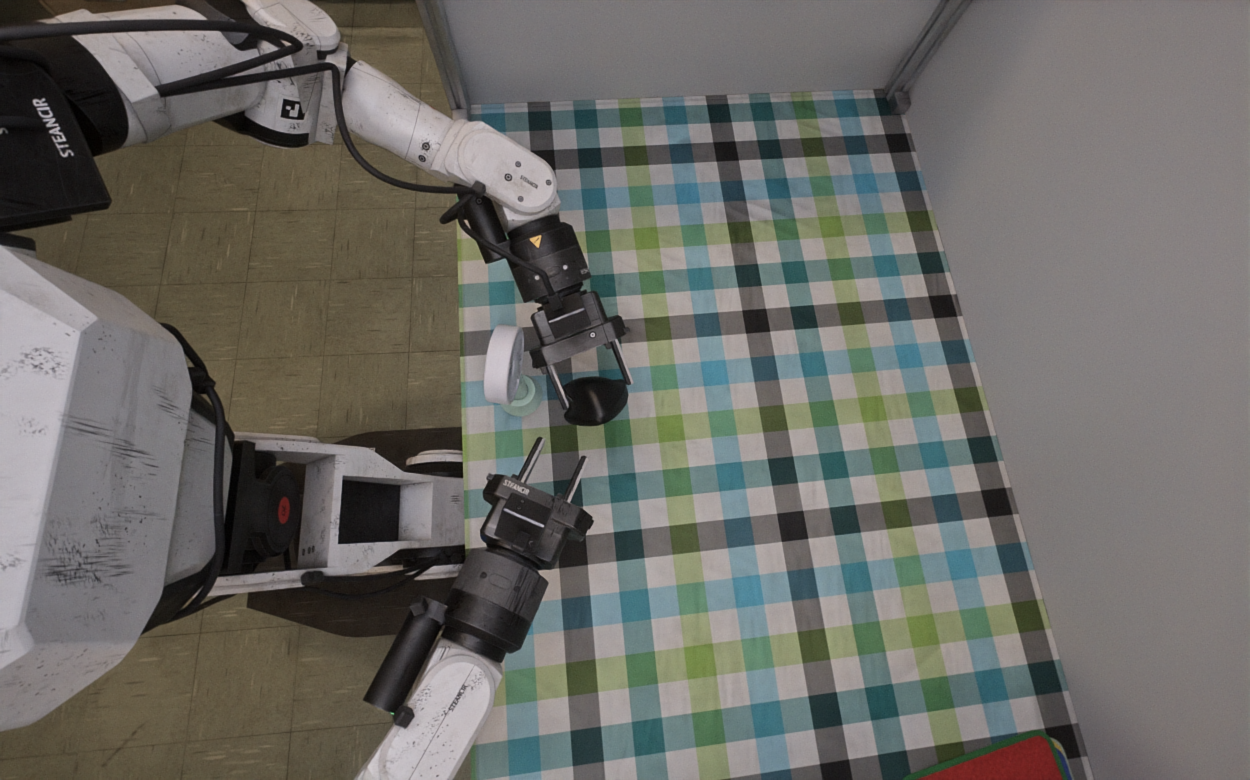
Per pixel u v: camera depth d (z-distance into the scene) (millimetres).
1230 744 630
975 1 913
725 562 859
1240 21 566
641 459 894
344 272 1699
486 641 545
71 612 330
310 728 1369
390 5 1986
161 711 1357
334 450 738
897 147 1096
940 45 1003
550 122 1056
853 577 867
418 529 863
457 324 1679
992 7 879
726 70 1043
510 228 679
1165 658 695
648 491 881
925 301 1007
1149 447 693
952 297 1013
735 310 977
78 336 341
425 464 943
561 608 825
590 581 838
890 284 1012
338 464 740
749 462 905
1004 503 915
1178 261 642
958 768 799
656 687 805
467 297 949
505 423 895
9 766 1307
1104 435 751
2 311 318
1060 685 844
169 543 417
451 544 894
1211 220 606
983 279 946
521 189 640
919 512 902
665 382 932
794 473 905
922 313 1000
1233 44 573
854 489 904
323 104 596
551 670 802
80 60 408
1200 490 639
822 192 1056
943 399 958
